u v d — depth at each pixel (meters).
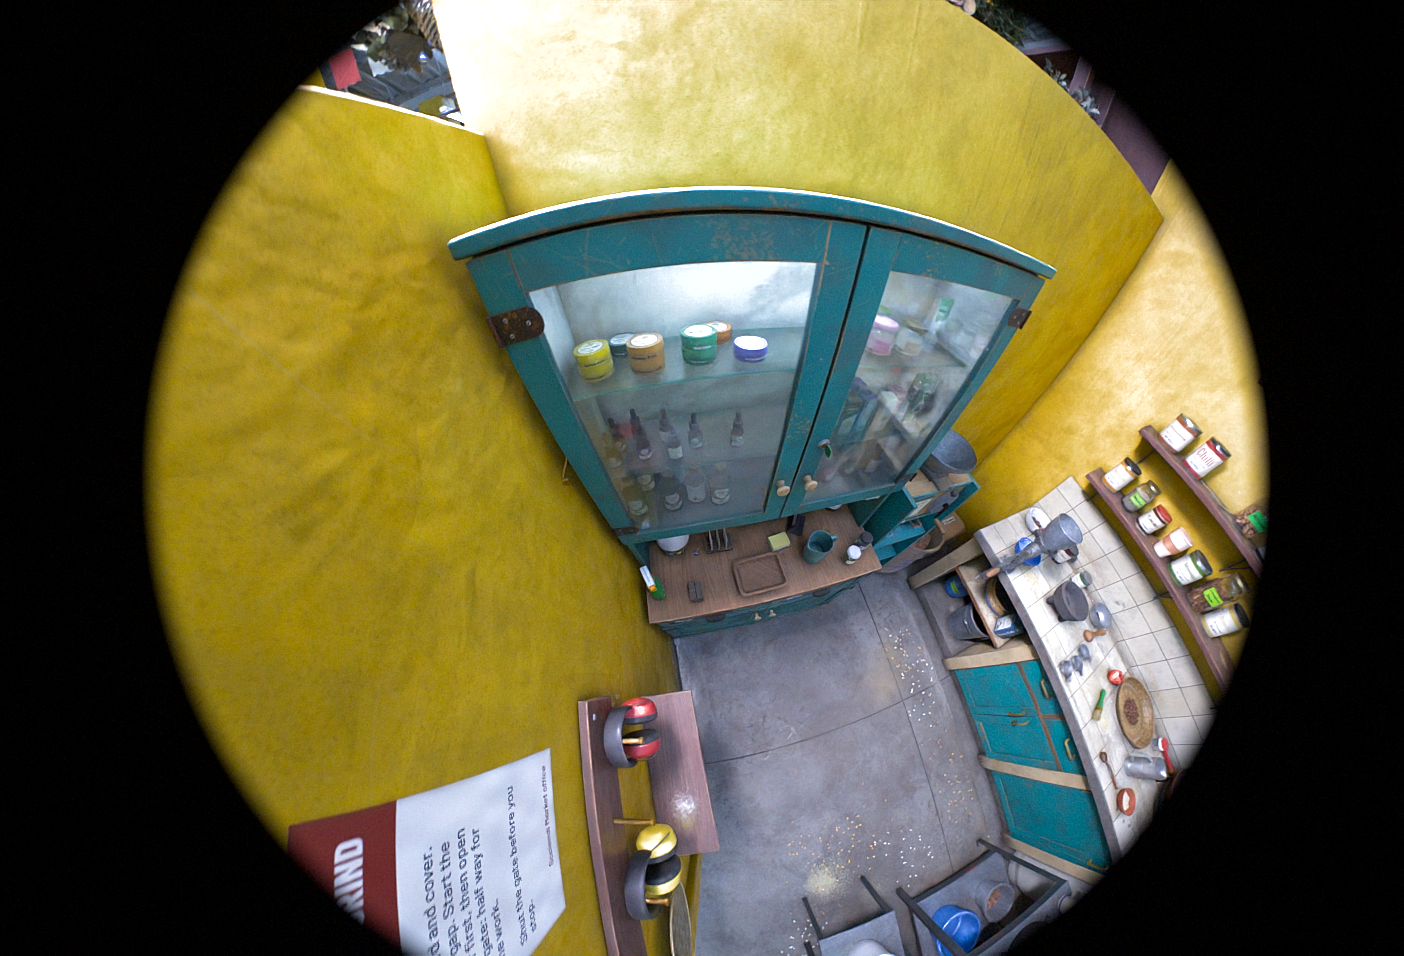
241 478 0.052
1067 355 0.779
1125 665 0.517
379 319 0.140
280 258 0.056
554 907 0.118
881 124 0.272
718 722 1.312
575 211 0.202
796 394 0.462
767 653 1.551
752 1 0.131
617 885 0.203
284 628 0.061
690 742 0.599
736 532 1.167
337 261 0.094
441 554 0.198
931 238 0.275
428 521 0.190
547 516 0.429
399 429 0.167
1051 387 0.938
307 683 0.063
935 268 0.295
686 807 0.488
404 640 0.137
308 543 0.086
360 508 0.126
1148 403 0.490
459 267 0.232
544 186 0.309
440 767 0.119
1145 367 0.473
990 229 0.410
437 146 0.149
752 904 0.652
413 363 0.182
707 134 0.293
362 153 0.079
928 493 0.897
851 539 1.120
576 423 0.425
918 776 0.980
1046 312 0.599
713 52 0.192
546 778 0.222
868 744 1.153
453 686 0.166
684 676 1.483
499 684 0.222
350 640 0.097
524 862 0.130
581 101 0.223
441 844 0.082
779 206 0.228
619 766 0.349
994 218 0.386
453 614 0.194
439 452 0.214
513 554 0.315
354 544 0.117
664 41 0.173
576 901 0.145
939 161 0.310
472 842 0.103
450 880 0.068
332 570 0.098
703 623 1.235
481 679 0.201
